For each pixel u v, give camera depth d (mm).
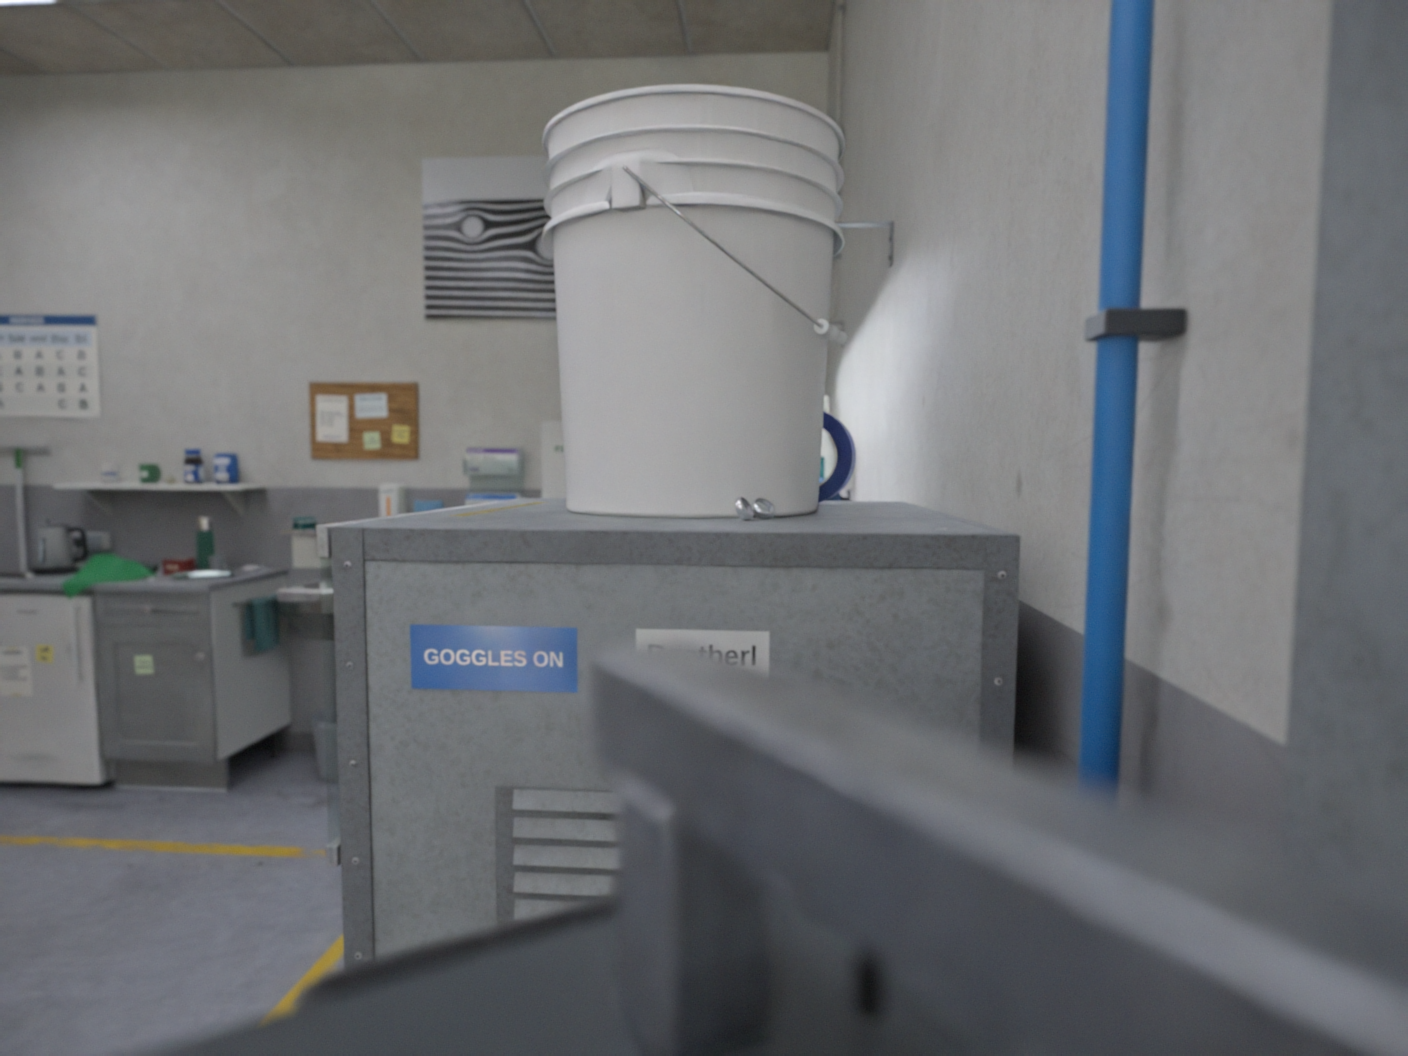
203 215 4069
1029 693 746
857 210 2370
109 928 2638
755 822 135
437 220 3959
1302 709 344
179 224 4081
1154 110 513
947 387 1113
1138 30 462
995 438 870
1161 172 502
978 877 96
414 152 3972
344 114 3982
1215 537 436
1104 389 482
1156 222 508
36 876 2965
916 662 644
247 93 4008
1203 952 75
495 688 669
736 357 774
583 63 3885
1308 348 362
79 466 4214
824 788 119
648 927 169
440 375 4046
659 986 165
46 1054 2077
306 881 2941
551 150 837
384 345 4055
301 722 4235
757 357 782
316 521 4148
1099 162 599
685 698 153
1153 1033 79
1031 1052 91
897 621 642
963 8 1045
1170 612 484
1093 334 487
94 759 3689
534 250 3937
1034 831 96
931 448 1221
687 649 188
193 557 4208
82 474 4216
